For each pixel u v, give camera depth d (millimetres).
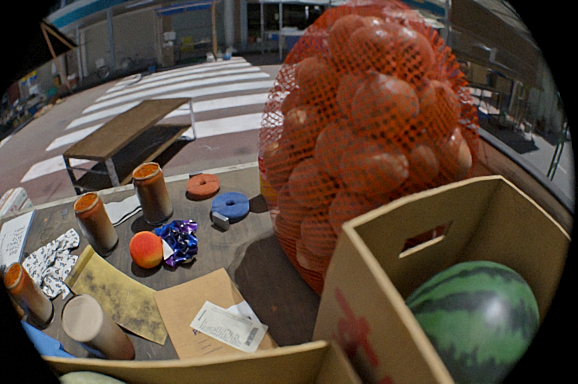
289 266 505
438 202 247
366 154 247
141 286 427
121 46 9258
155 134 2358
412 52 207
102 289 377
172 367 175
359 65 288
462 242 328
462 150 260
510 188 253
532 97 3841
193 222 601
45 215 601
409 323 129
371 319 174
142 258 450
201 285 457
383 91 230
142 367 167
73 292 332
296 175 335
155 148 2098
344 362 183
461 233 311
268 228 594
